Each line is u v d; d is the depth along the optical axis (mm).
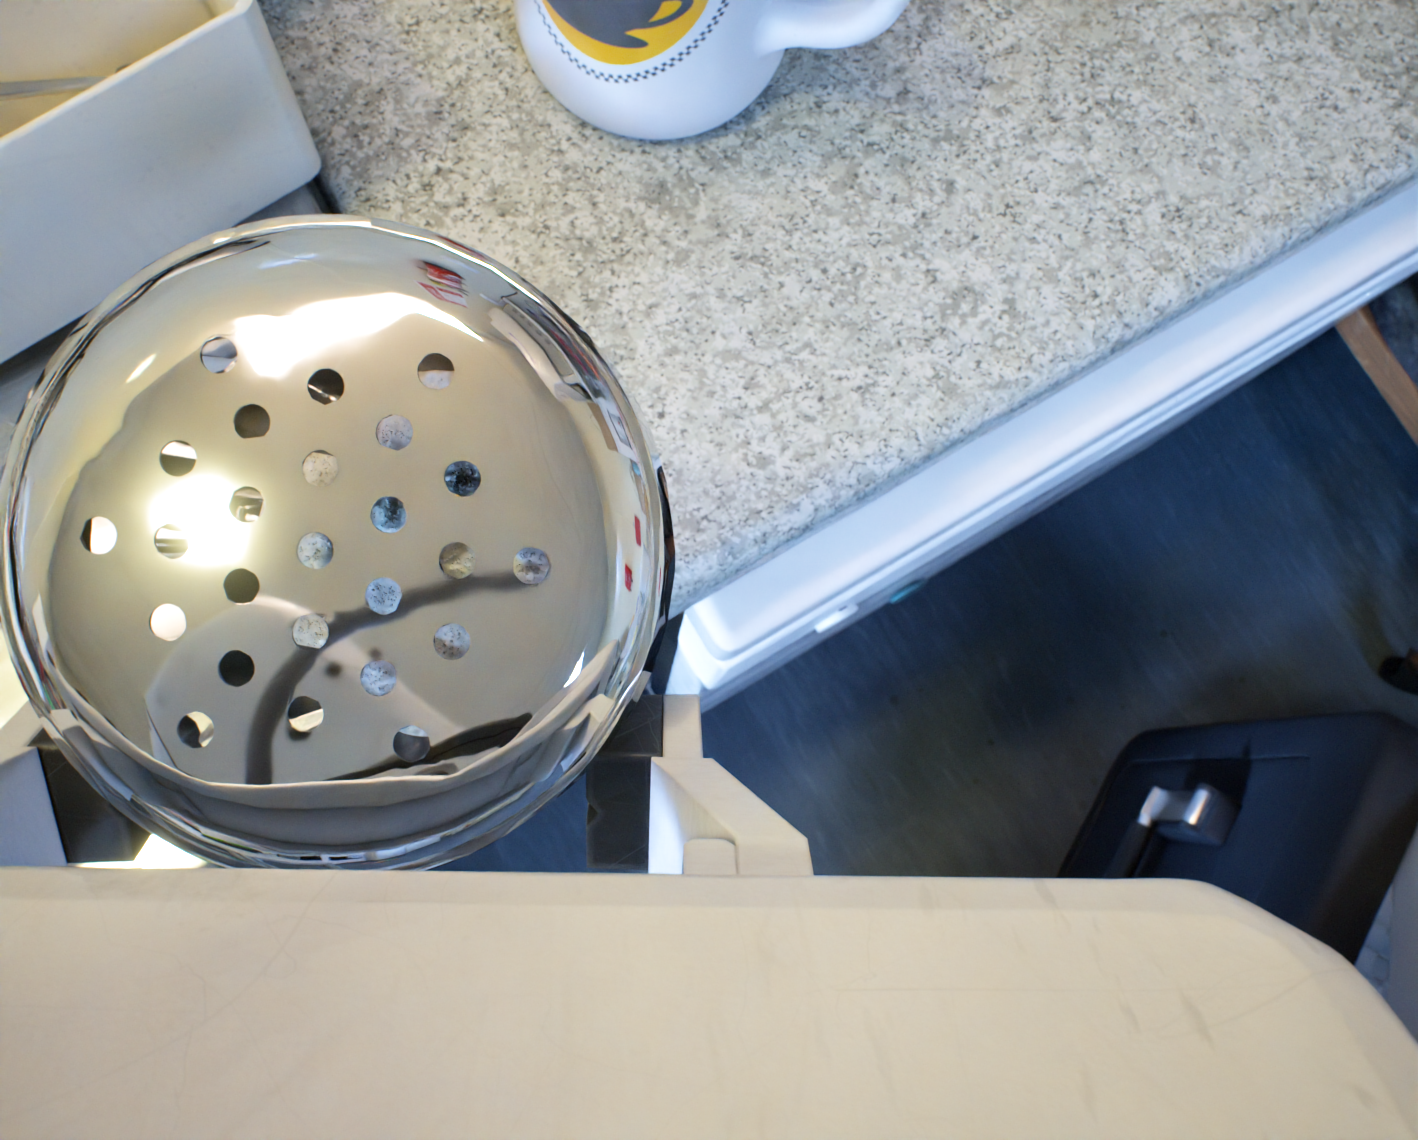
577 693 124
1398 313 985
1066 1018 92
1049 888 107
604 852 145
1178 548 1287
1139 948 100
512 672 123
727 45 322
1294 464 1311
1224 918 103
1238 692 1263
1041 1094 86
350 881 104
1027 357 353
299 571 122
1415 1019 680
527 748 124
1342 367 1335
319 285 122
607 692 126
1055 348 355
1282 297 422
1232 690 1263
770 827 125
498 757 123
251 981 92
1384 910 1041
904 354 351
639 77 326
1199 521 1294
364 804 123
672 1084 85
